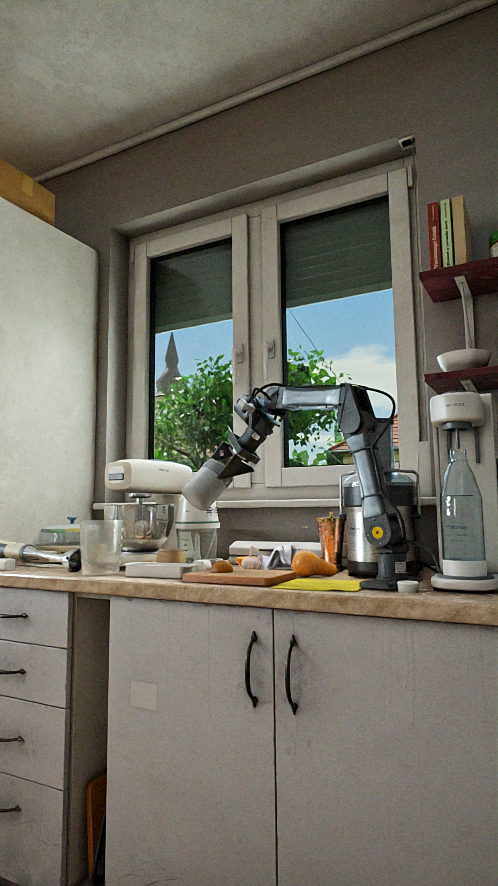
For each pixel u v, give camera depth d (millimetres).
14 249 1979
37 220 2080
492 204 1644
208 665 1276
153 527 1644
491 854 977
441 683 1042
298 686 1171
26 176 2068
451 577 1147
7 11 1733
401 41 1828
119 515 1680
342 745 1116
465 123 1704
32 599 1555
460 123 1711
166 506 1724
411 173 1863
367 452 1298
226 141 2119
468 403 1177
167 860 1276
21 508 1935
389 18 1772
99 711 1552
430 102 1762
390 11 1747
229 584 1298
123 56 1909
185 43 1859
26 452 1969
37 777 1482
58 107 2147
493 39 1689
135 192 2312
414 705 1061
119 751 1367
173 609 1335
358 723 1106
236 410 1560
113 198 2367
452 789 1016
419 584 1264
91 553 1864
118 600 1414
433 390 1670
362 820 1084
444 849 1013
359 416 1298
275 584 1289
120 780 1358
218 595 1259
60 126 2252
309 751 1147
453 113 1724
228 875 1203
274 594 1195
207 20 1772
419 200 1747
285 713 1179
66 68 1958
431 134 1750
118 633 1404
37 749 1492
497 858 972
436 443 1317
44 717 1492
